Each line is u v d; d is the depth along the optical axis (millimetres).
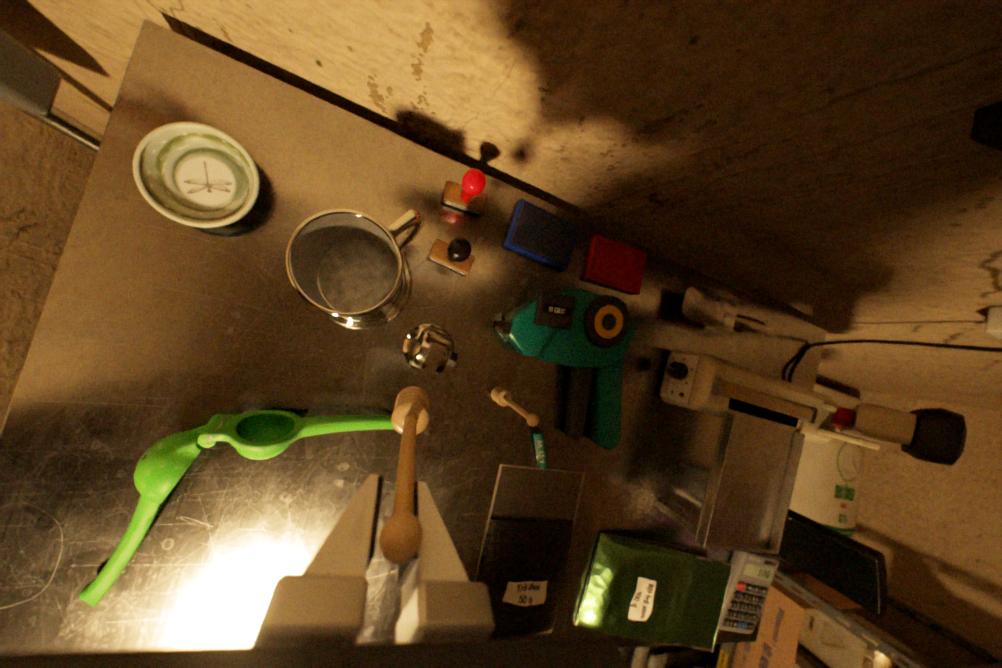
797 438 465
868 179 265
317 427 310
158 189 283
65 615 285
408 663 61
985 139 185
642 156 312
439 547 96
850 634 953
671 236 455
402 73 293
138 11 308
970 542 945
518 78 263
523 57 243
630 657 1416
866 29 171
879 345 670
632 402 470
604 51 221
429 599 80
